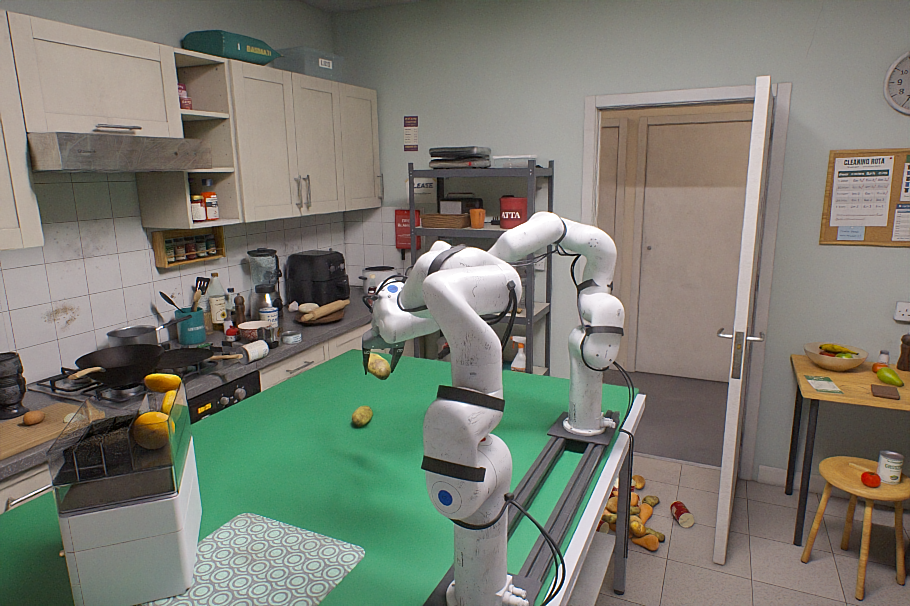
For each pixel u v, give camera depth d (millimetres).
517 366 3241
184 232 2780
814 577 2423
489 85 3354
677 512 2797
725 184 4334
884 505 2926
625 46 3015
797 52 2715
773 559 2538
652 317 4749
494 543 992
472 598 1012
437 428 889
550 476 1574
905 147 2618
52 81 1909
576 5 3074
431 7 3405
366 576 1196
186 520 1176
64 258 2290
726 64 2843
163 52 2263
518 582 1104
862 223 2733
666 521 2822
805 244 2856
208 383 2206
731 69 2839
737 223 4353
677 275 4604
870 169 2680
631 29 2987
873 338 2816
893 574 2433
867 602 2280
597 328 1578
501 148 3399
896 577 2402
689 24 2875
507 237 1602
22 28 1813
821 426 2987
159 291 2579
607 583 2407
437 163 3251
